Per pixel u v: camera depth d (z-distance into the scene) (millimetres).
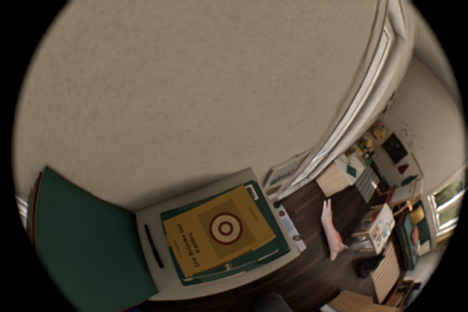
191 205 311
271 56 149
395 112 1400
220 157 292
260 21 102
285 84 202
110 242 146
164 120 159
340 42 150
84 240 79
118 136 133
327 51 164
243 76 161
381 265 849
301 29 121
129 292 93
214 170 325
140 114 133
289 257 247
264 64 157
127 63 80
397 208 1485
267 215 296
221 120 209
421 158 855
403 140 1346
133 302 77
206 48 112
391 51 317
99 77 68
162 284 189
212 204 268
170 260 238
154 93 124
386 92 668
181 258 196
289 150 449
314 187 2133
